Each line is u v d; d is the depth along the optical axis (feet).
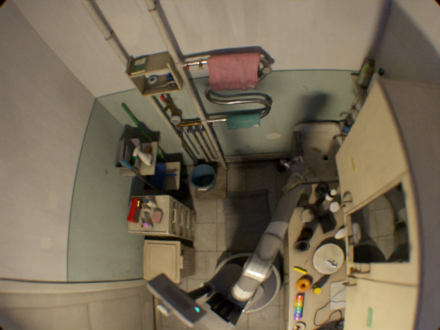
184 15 3.181
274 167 8.509
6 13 1.944
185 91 5.069
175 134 6.421
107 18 3.026
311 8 2.921
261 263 2.849
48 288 2.947
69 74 4.035
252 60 3.791
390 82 1.874
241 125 5.812
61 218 3.770
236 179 8.585
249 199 8.217
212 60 3.827
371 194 2.332
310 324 4.021
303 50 3.842
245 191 8.344
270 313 6.663
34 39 2.841
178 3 2.942
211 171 8.271
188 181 8.862
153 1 2.855
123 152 5.934
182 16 3.198
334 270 4.255
